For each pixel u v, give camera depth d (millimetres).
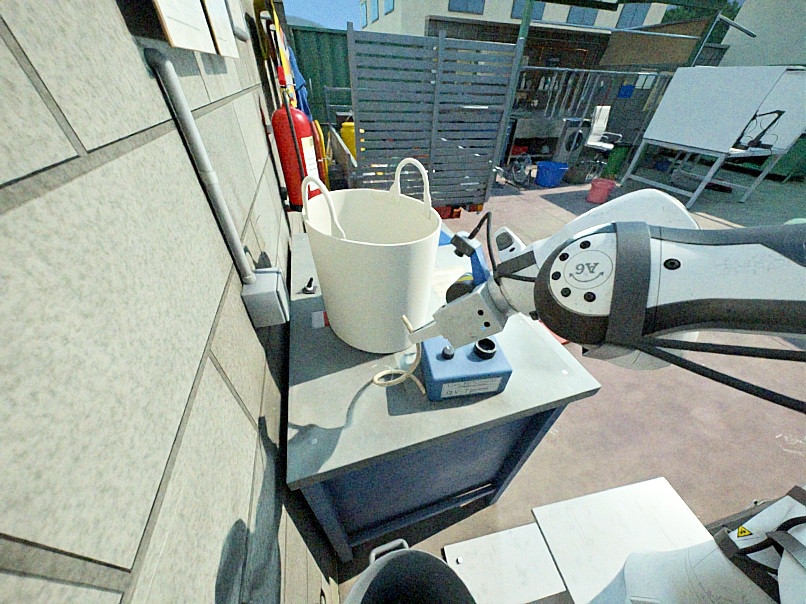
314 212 685
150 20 326
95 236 194
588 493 1280
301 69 4837
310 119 3769
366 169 2302
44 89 175
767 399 144
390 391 630
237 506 336
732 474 1372
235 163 581
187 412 266
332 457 518
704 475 1362
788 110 4138
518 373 683
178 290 285
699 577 402
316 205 688
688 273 171
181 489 239
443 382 569
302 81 3366
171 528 220
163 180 292
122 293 209
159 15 279
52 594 135
